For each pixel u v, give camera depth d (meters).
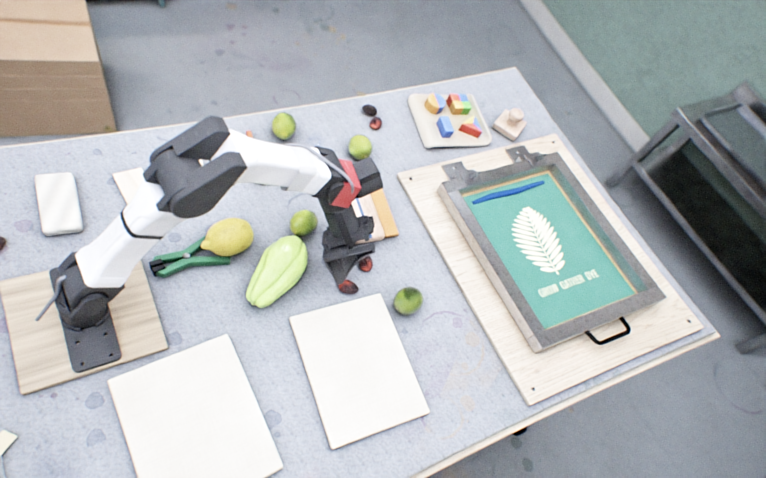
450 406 1.090
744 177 2.252
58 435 0.914
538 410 1.133
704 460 2.172
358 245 1.223
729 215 2.581
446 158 1.419
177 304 1.059
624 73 2.915
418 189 1.330
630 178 2.859
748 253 2.487
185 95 2.433
